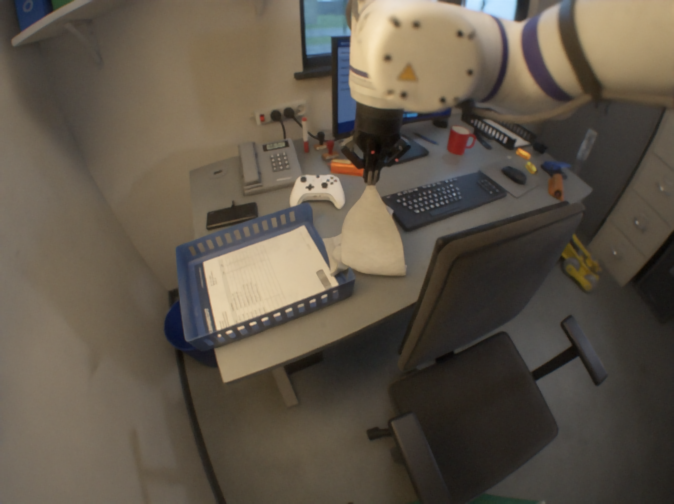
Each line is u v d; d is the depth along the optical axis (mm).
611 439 674
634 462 509
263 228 708
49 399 283
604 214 1480
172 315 1033
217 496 691
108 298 702
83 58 488
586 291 1312
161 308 1158
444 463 521
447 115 964
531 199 804
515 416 573
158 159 882
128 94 664
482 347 748
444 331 490
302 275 601
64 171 569
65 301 468
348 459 876
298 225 708
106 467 331
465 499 443
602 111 1208
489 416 589
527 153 1000
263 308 545
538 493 629
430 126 1161
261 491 768
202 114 856
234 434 932
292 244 662
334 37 580
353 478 819
